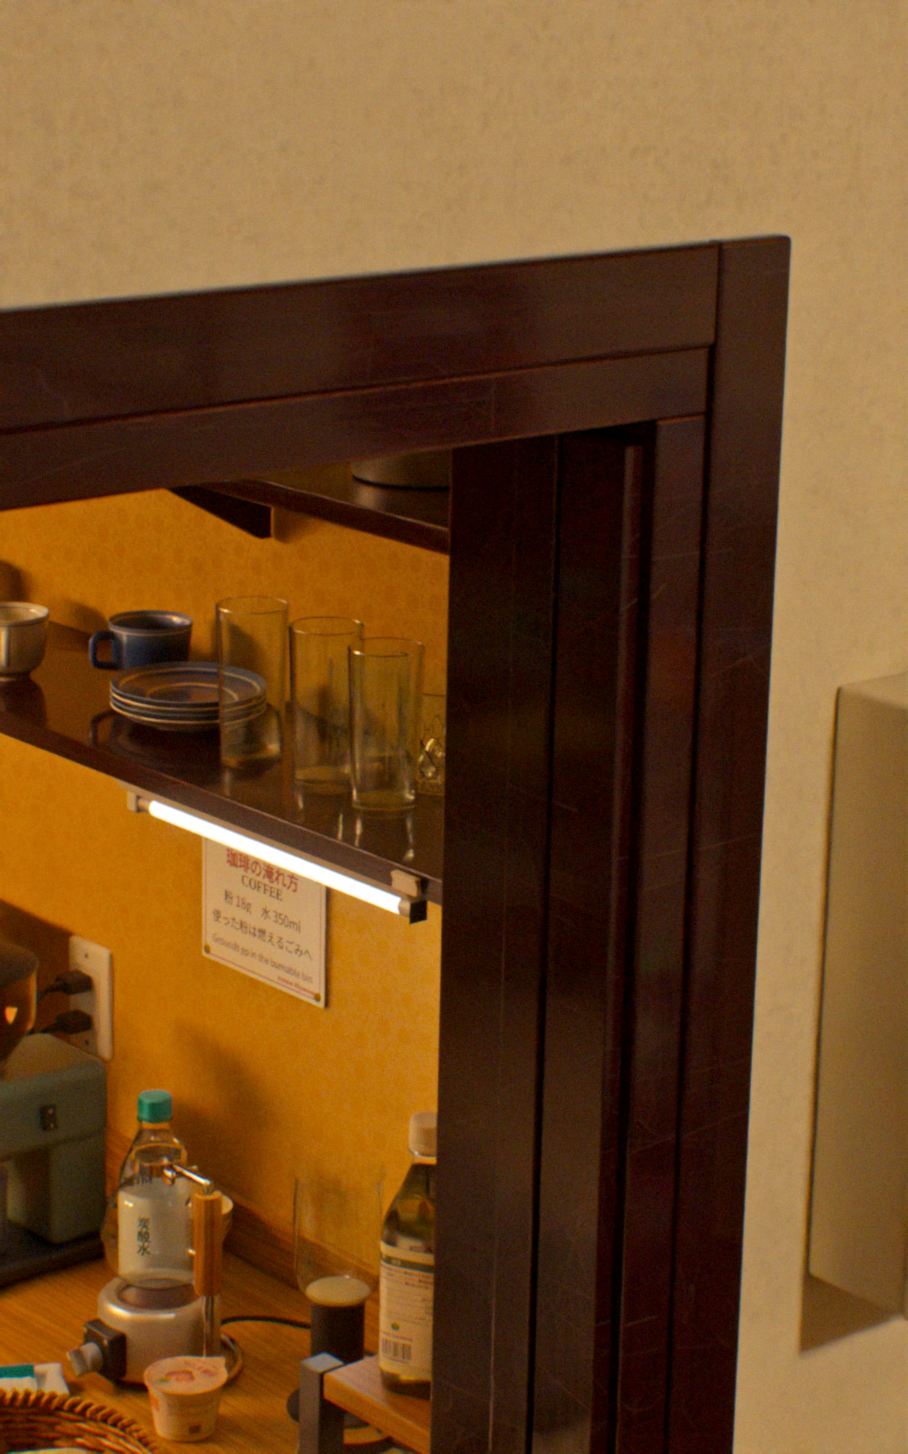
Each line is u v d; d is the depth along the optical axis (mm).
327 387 1318
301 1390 2505
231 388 1287
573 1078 1541
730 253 1447
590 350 1406
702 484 1473
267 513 3094
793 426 1514
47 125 1222
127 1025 3430
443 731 2691
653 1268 1564
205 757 2936
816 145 1485
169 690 3059
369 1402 2445
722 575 1487
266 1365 3089
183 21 1251
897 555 1580
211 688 3066
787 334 1499
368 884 2732
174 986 3354
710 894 1527
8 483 1234
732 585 1493
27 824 3515
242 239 1290
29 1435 2863
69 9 1217
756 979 1579
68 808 3450
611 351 1414
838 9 1475
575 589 1487
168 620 3188
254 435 1304
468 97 1348
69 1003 3508
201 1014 3326
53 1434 2857
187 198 1269
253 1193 3306
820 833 1587
